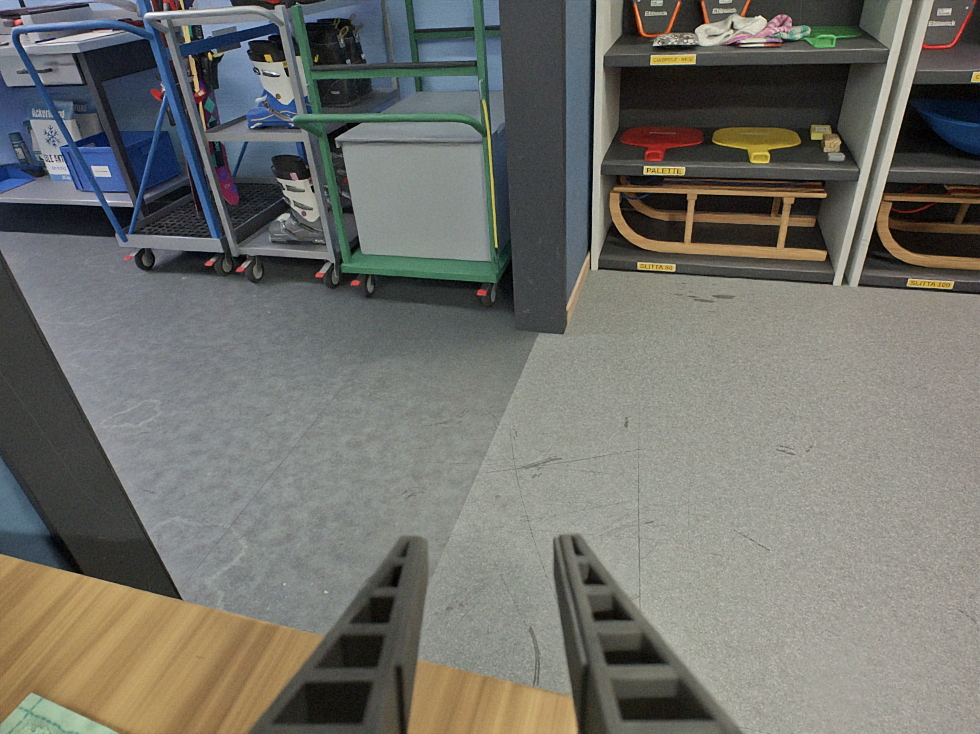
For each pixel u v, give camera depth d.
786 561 1.338
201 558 1.453
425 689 0.228
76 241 3.237
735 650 1.183
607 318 2.226
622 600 0.095
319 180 2.294
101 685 0.237
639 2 2.360
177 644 0.249
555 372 1.975
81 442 0.411
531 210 1.946
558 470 1.614
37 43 2.696
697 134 2.530
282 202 2.973
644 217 2.842
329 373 2.056
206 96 2.767
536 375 1.968
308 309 2.436
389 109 2.518
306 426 1.834
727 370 1.922
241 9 1.919
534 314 2.145
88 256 3.052
